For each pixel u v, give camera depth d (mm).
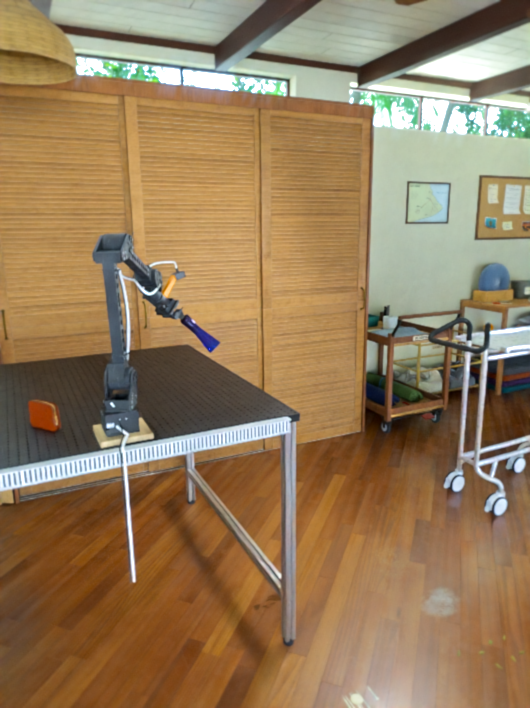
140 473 3364
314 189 3444
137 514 2880
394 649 1944
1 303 2830
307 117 3309
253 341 3501
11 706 1727
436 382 4718
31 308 2903
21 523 2804
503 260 5294
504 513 2853
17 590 2283
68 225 2900
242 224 3301
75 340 3044
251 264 3389
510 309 5479
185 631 2041
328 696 1752
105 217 2972
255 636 2012
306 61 3966
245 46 3232
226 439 1624
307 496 3055
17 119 2702
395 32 3439
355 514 2858
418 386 4545
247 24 3165
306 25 3305
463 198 4910
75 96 2784
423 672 1842
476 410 4447
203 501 3011
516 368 4899
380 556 2492
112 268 1468
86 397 1949
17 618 2118
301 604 2180
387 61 3852
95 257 1458
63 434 1599
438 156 4690
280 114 3229
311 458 3556
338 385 3840
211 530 2721
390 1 2965
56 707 1722
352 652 1932
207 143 3105
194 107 3029
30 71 1775
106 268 1468
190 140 3067
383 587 2278
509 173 5094
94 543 2618
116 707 1719
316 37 3515
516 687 1778
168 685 1800
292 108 3240
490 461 2877
